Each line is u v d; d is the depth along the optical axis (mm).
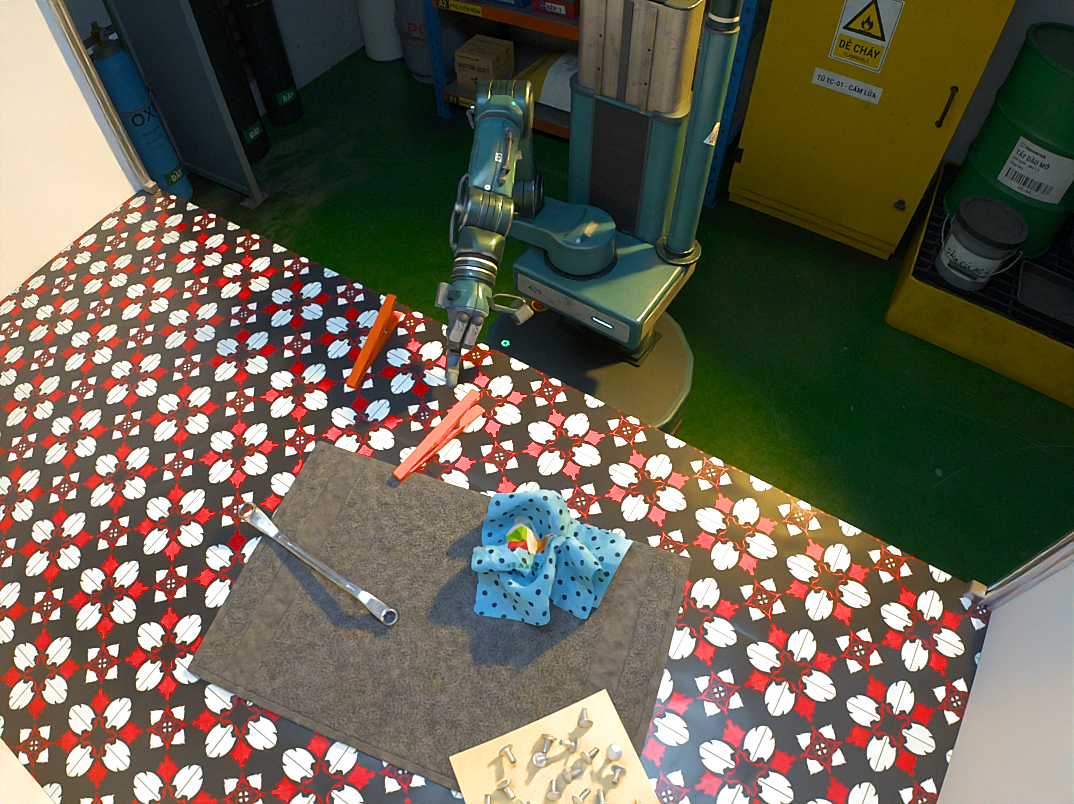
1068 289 1797
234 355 976
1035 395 1829
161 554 797
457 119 2653
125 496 844
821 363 1909
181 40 1893
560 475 851
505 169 896
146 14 1882
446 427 857
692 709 687
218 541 807
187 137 2318
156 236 1141
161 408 924
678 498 829
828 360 1915
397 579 773
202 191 2447
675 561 778
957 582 753
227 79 2227
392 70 2907
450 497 832
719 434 1781
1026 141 1618
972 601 738
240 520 823
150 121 2115
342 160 2518
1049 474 1679
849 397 1839
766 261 2150
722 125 2041
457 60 2467
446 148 2538
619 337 1245
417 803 640
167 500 840
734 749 662
